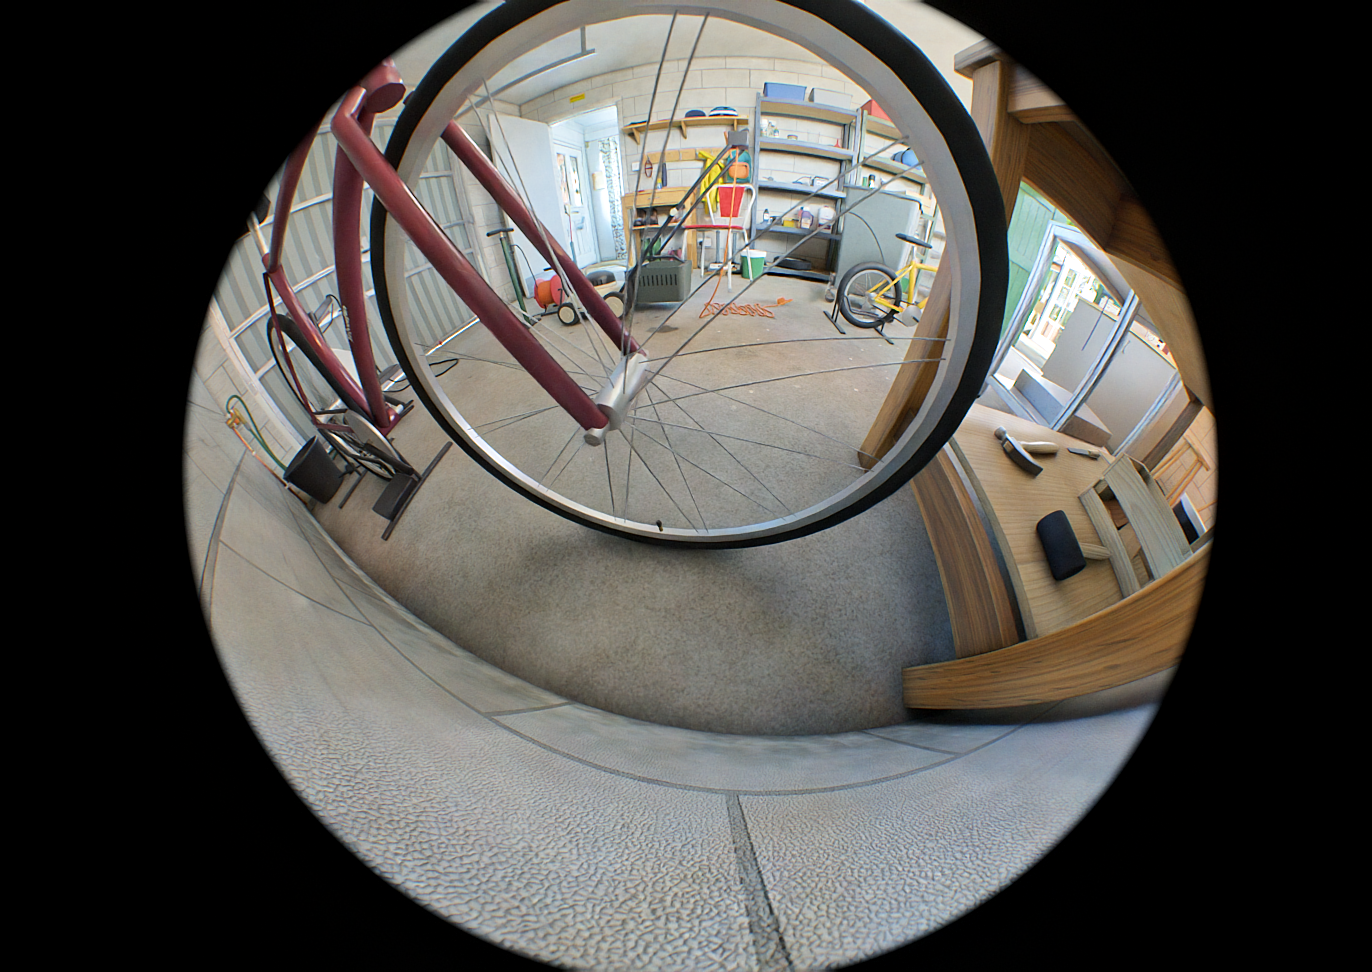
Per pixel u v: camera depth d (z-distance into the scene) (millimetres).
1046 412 565
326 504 524
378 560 423
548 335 1295
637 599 433
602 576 459
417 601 380
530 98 899
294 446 525
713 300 1564
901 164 1089
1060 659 80
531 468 636
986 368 141
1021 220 863
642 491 586
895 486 272
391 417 359
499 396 891
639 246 2385
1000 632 174
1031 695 93
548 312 1661
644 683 341
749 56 694
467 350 1354
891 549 473
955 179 63
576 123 1737
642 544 503
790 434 700
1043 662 98
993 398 916
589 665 355
